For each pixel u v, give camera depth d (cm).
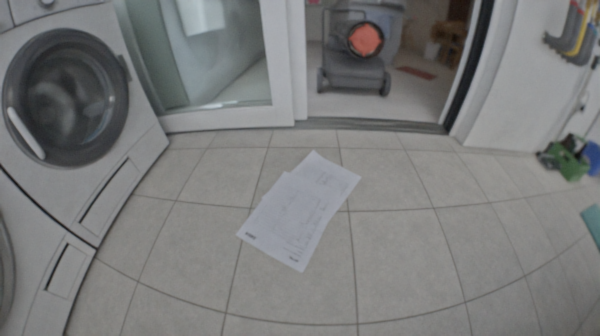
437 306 28.1
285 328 29.4
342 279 36.8
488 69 46.9
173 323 27.9
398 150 69.4
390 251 40.4
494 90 47.9
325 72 107.9
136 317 26.7
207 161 70.0
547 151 53.8
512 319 18.1
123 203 51.8
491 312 22.1
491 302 23.9
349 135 78.2
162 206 53.4
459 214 44.9
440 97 116.7
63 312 17.1
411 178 57.9
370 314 30.2
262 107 78.1
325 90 119.8
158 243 43.2
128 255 39.0
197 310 31.1
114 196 47.8
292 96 76.0
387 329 27.1
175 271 37.7
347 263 39.6
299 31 59.2
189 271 38.1
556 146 50.4
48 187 22.6
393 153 68.2
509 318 18.7
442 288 30.9
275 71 65.9
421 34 339.9
